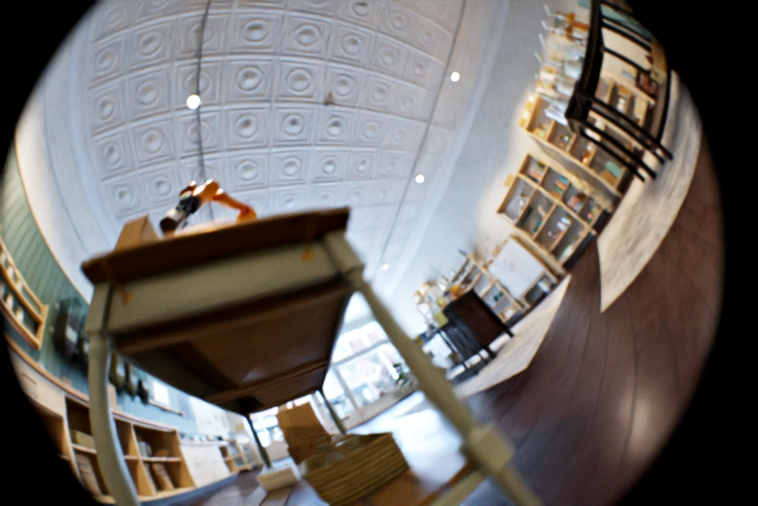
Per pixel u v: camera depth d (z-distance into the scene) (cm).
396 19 178.2
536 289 324.2
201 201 71.6
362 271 46.6
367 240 481.4
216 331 39.0
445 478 20.1
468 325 221.3
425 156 392.5
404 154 364.4
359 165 335.5
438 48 231.8
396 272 667.3
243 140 219.4
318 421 146.3
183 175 201.5
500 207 347.3
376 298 41.8
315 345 74.8
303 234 50.6
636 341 22.6
